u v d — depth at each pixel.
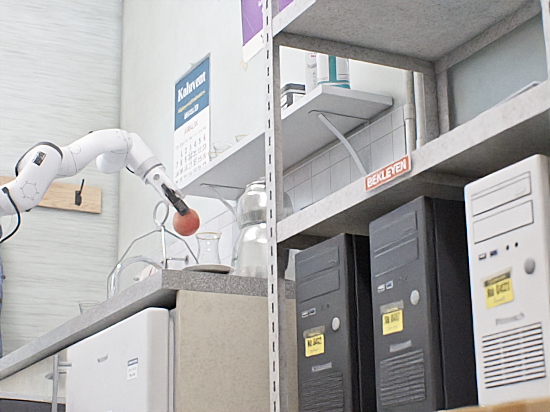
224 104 3.758
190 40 4.085
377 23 2.459
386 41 2.549
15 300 4.283
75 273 4.416
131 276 4.353
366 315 2.093
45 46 4.600
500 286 1.695
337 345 2.087
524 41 2.412
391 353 1.937
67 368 2.810
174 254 3.973
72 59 4.640
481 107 2.519
